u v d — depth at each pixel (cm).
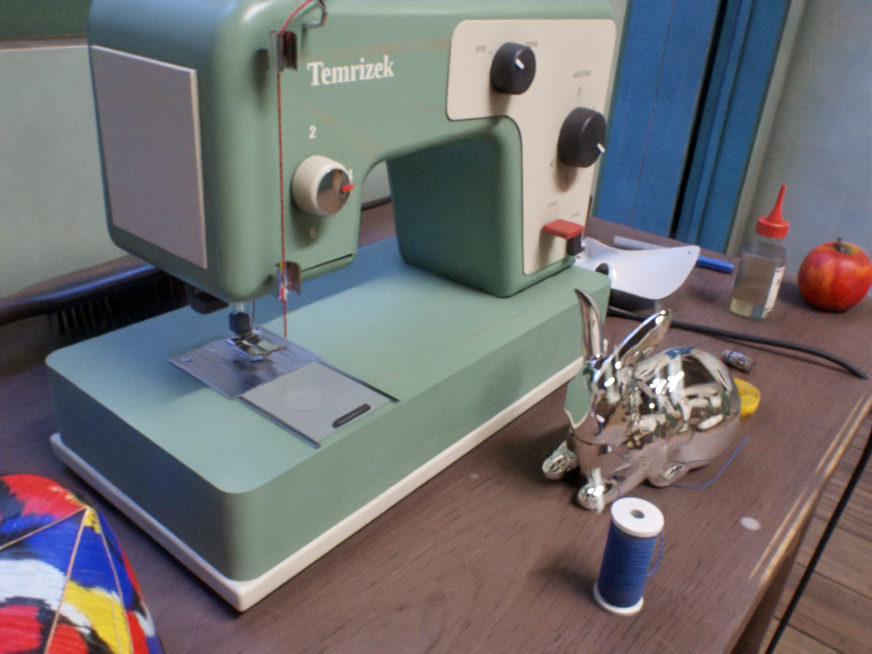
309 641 35.7
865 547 155.8
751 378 61.3
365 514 41.3
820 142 217.1
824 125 215.1
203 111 30.8
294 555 37.7
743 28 202.8
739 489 48.3
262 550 35.7
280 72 31.2
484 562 41.1
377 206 94.1
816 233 225.4
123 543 40.5
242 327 42.6
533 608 38.4
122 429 38.2
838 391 60.4
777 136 223.9
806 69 213.5
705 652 36.7
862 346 67.9
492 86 42.7
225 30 29.3
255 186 32.2
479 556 41.4
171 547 38.5
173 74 30.8
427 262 57.0
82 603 28.2
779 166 226.1
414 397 41.5
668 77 216.8
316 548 38.7
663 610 38.9
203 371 42.1
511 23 42.1
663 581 40.7
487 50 41.3
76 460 43.3
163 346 44.5
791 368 63.3
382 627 36.7
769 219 68.8
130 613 30.4
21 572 28.0
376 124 36.6
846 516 164.3
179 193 33.3
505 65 41.4
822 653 130.9
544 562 41.4
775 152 225.6
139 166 34.7
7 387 53.0
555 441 51.6
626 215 238.8
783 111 220.7
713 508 46.4
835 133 214.0
